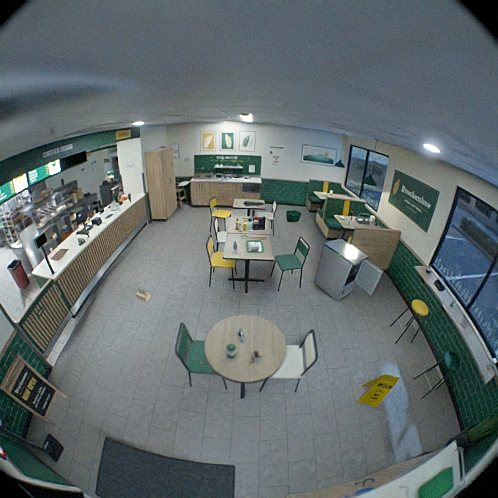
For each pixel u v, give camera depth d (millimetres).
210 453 1416
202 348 2149
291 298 3494
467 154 680
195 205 6812
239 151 6346
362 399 1797
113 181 6508
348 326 2931
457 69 100
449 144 729
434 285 2313
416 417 1390
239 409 1910
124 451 1216
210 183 6333
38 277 2231
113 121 1697
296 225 5899
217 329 2054
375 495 382
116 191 4387
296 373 1898
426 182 2689
